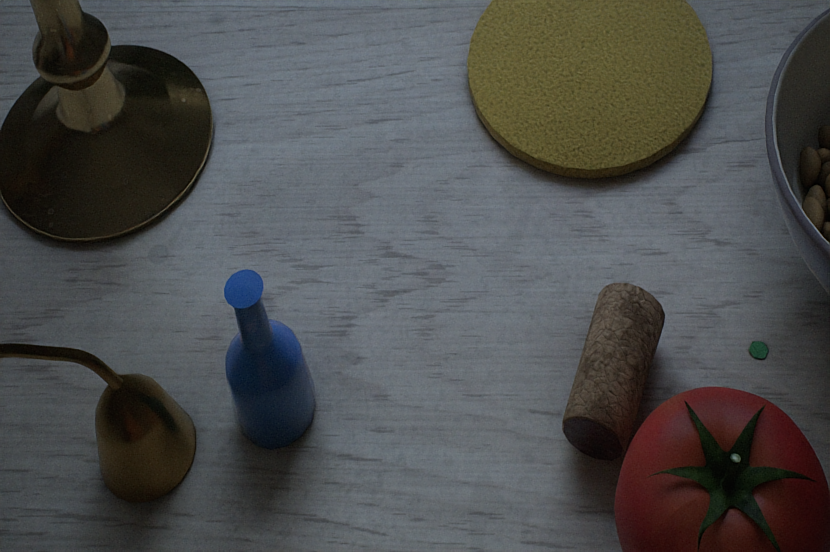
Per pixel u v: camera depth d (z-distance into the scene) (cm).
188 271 41.3
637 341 36.2
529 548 35.1
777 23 45.5
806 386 37.3
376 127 44.3
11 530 36.7
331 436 37.5
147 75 45.1
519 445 36.9
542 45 45.1
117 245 42.2
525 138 42.8
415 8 47.4
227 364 35.9
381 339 39.3
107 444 35.4
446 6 47.4
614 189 41.9
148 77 45.0
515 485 36.2
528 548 35.1
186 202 43.0
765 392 37.3
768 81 44.0
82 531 36.5
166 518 36.5
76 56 40.4
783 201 34.9
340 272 40.9
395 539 35.5
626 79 43.9
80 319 40.6
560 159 42.1
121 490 36.6
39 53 40.7
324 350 39.2
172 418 36.3
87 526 36.5
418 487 36.4
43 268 41.9
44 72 40.7
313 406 37.7
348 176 43.1
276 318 40.0
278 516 36.2
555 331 39.0
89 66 40.6
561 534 35.3
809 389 37.2
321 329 39.7
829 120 39.5
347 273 40.8
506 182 42.4
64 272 41.7
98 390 39.1
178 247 41.9
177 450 36.6
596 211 41.5
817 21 38.1
